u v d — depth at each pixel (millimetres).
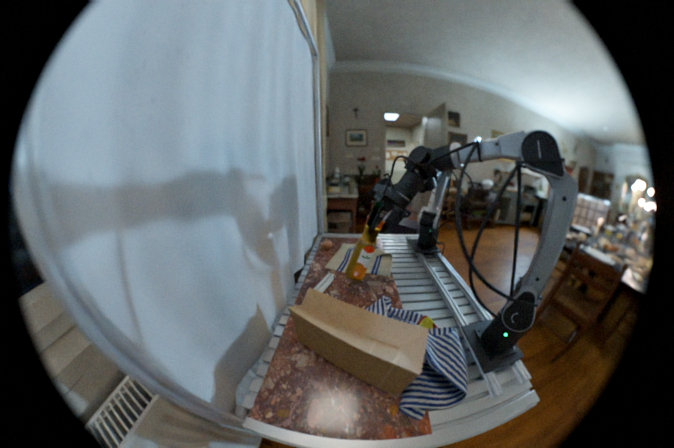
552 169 99
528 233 2151
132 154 79
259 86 251
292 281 495
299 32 404
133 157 81
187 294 143
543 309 479
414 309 378
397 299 423
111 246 63
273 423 135
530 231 2226
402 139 5522
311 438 117
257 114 265
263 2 165
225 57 149
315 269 588
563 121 1474
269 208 353
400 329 217
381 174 3146
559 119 1525
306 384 213
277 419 143
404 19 1132
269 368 238
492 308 934
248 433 239
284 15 265
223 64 150
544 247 126
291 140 456
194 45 93
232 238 225
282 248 439
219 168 190
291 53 363
